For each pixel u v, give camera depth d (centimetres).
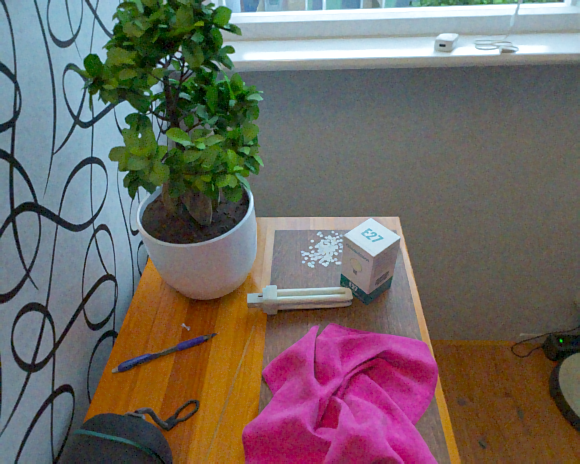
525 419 138.5
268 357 54.0
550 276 134.1
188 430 47.7
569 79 90.2
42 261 46.4
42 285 46.4
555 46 81.9
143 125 44.3
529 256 128.2
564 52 79.5
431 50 83.0
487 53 80.6
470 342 160.4
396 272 64.1
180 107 54.9
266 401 49.7
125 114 67.5
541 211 115.8
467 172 107.8
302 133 101.9
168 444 42.4
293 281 63.6
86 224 55.6
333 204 117.1
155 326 58.6
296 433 43.4
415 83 92.2
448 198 113.9
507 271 133.3
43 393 46.6
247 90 47.5
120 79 38.4
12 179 41.8
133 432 38.0
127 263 68.1
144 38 35.1
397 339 53.0
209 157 39.3
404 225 121.4
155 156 38.1
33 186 45.0
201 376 52.7
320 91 94.4
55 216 48.8
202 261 52.2
